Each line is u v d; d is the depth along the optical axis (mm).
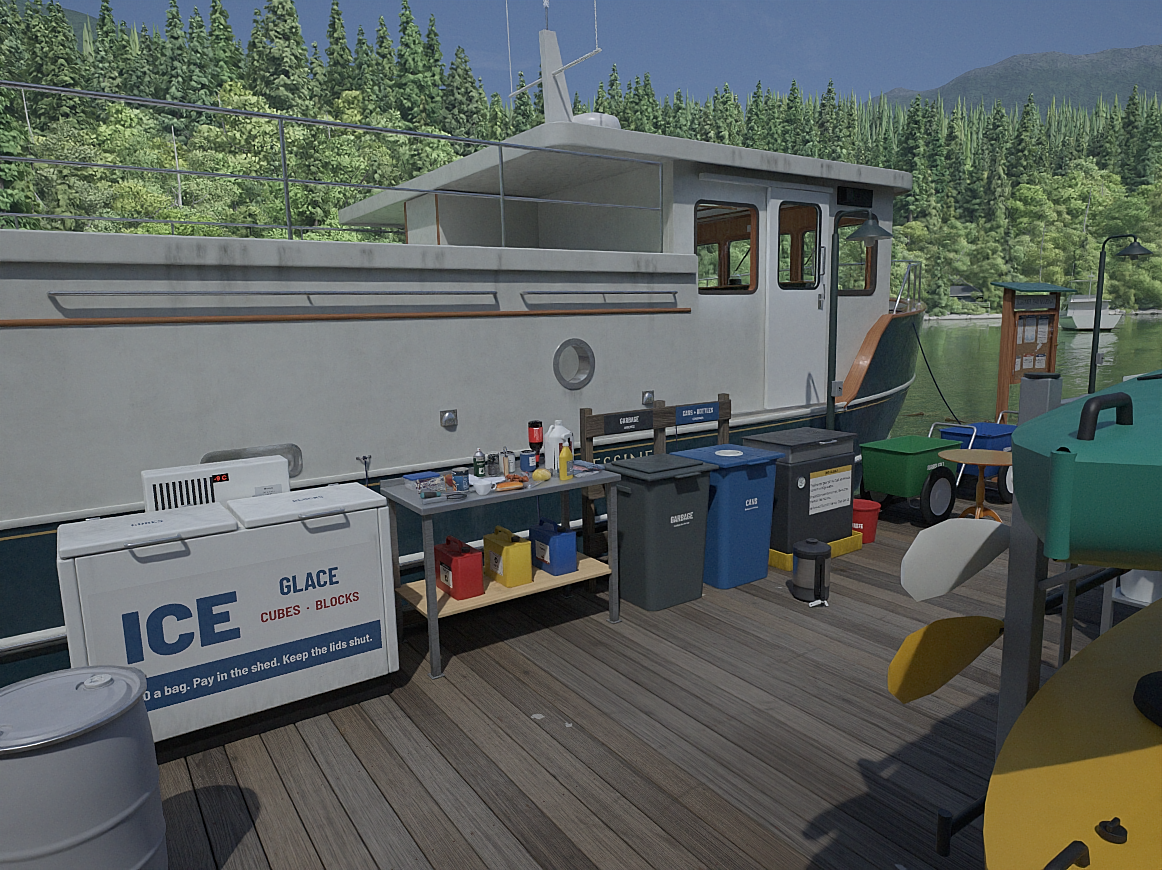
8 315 3402
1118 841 1072
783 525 5243
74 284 3526
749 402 6498
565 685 3669
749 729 3235
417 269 4459
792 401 6739
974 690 3523
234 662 3155
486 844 2567
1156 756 1272
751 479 4832
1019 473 976
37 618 3598
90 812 1969
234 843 2604
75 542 2832
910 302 8862
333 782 2933
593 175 6280
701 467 4556
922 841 2534
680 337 5688
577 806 2756
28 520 3520
